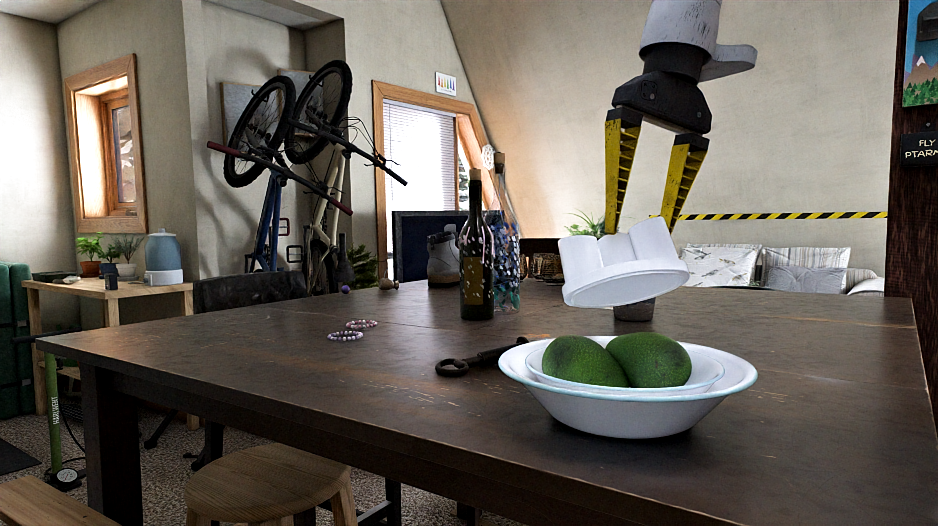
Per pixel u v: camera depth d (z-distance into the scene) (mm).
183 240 3232
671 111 609
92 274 3595
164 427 2999
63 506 1076
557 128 4803
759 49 3714
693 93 619
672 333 1070
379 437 617
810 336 1029
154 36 3238
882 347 941
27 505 1085
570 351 614
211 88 3614
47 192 3972
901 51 1438
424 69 4529
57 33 3987
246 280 1875
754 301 1438
